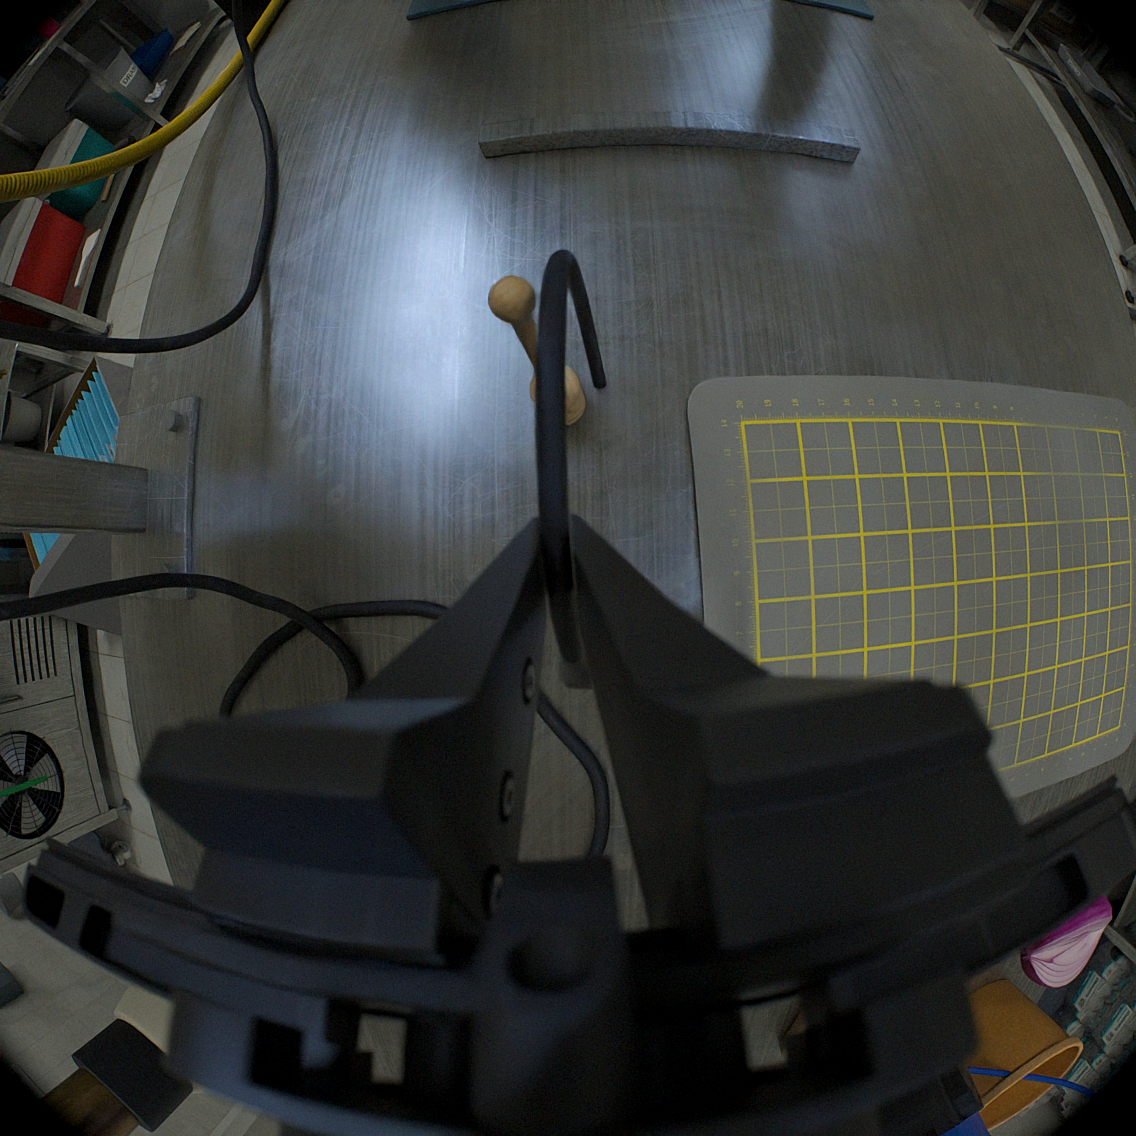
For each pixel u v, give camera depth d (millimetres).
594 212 224
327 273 242
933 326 203
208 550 254
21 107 602
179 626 258
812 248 211
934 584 204
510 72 227
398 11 237
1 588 1076
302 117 246
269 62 253
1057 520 193
